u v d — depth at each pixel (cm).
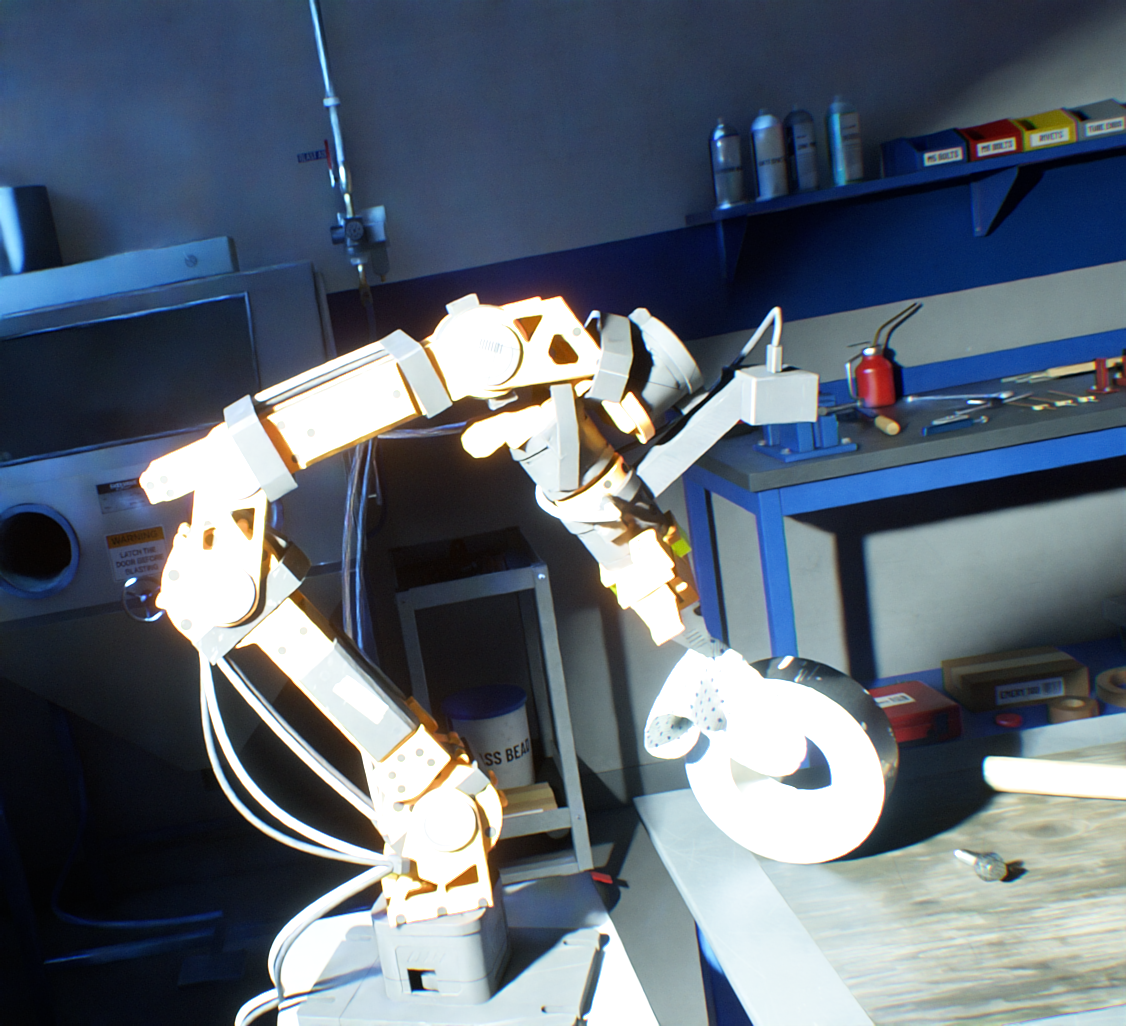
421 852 87.1
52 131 268.5
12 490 222.2
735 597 291.1
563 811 246.9
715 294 277.2
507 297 276.7
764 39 266.6
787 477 225.6
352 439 81.5
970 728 258.0
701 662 90.3
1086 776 92.9
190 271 241.4
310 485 222.7
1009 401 245.6
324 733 296.5
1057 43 267.6
